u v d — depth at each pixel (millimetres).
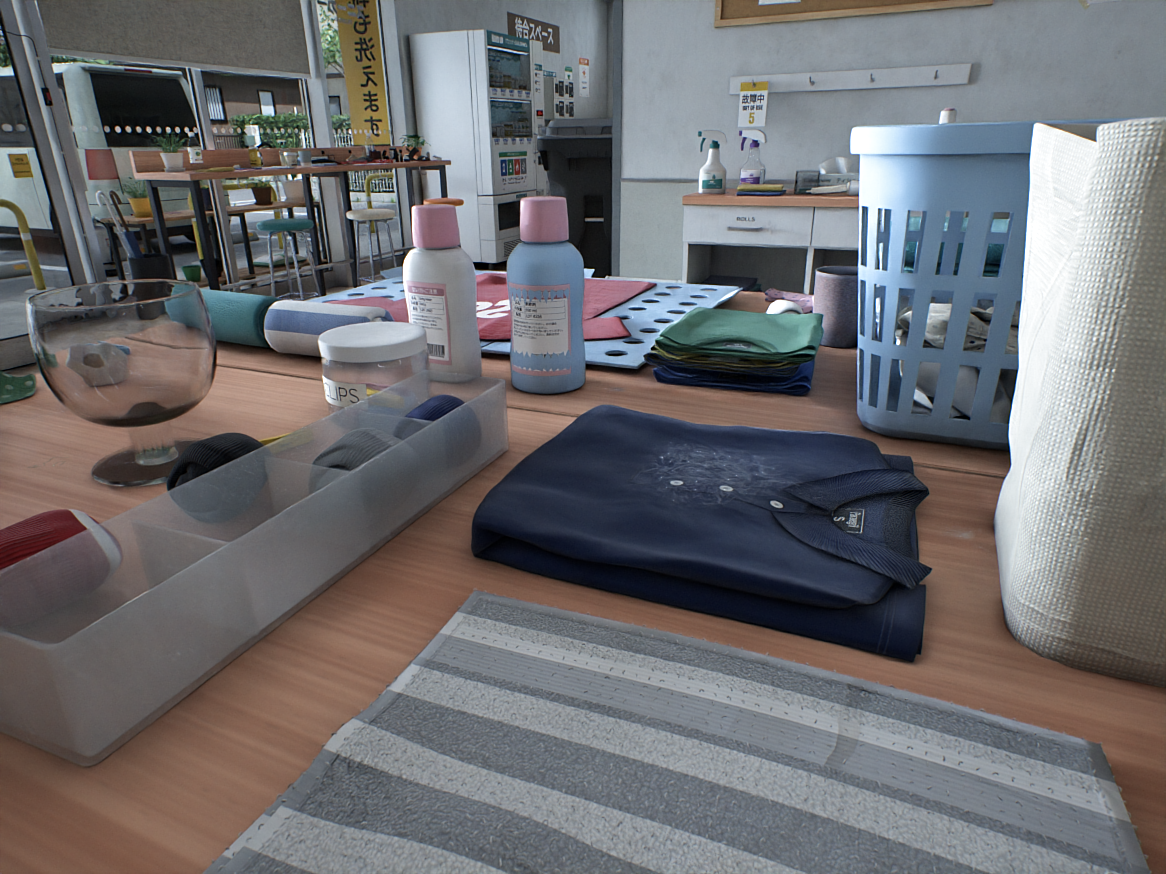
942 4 2468
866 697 382
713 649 419
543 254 811
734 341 898
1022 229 601
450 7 6514
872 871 293
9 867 311
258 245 8255
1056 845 304
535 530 510
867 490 584
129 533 572
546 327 834
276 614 470
